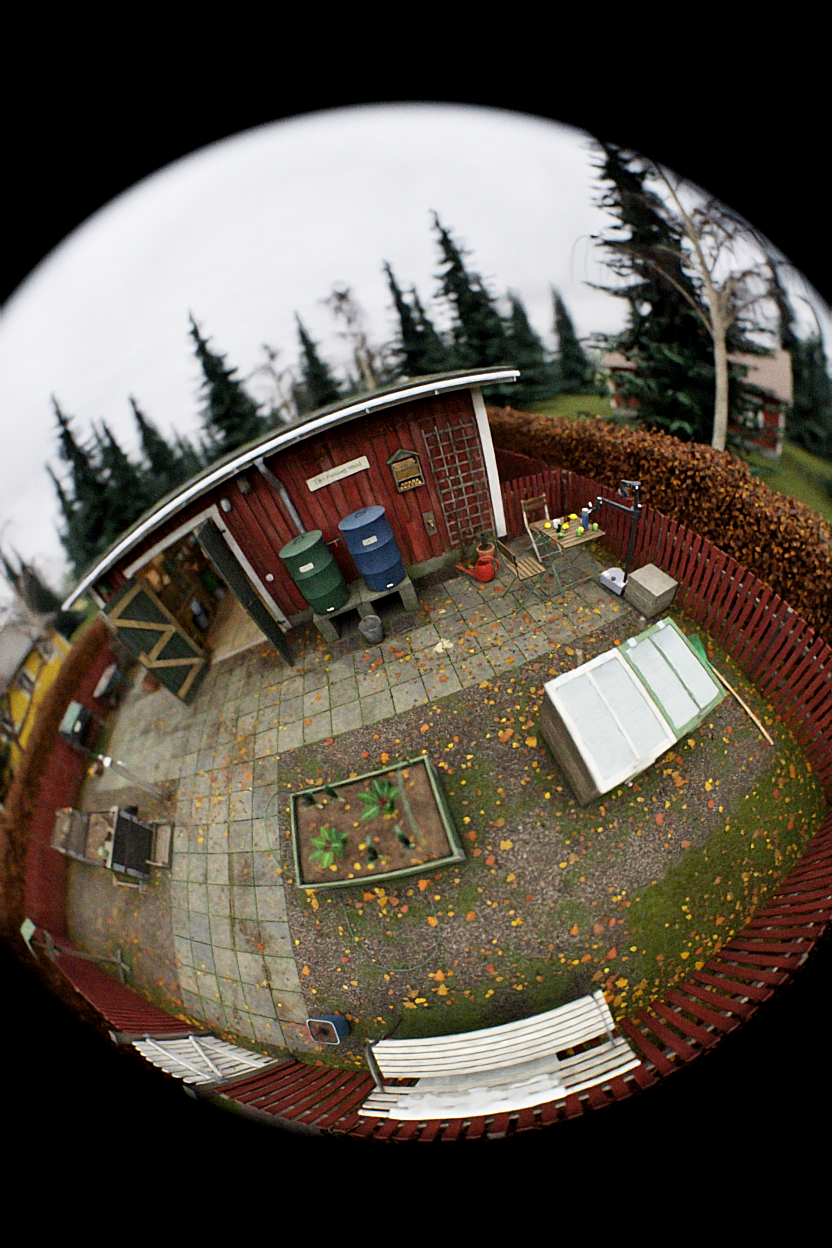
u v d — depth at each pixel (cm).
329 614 367.8
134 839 193.1
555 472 388.8
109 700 443.5
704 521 239.7
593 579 342.4
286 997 94.4
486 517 412.1
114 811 189.7
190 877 184.0
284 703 338.3
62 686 361.6
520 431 530.1
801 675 125.3
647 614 271.7
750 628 162.2
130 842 184.7
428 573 449.8
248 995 89.2
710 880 86.9
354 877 156.1
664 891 102.4
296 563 315.4
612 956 83.6
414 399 263.2
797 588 128.3
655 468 282.5
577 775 171.9
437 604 391.0
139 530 246.1
